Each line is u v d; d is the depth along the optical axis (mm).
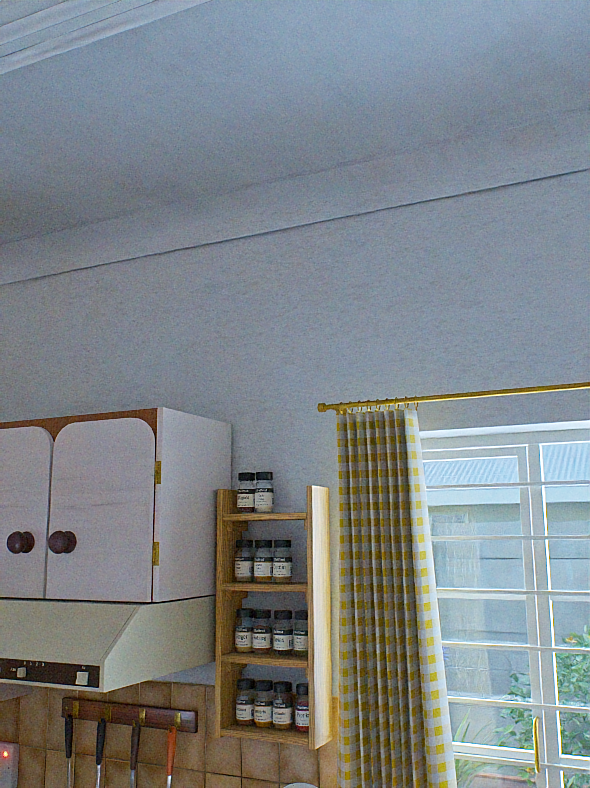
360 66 1455
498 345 1712
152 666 1587
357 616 1649
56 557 1738
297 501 1863
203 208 2051
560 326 1660
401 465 1646
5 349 2371
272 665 1708
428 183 1825
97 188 1954
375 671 1648
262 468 1919
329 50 1406
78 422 1774
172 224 2116
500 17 1320
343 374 1864
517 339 1695
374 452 1689
